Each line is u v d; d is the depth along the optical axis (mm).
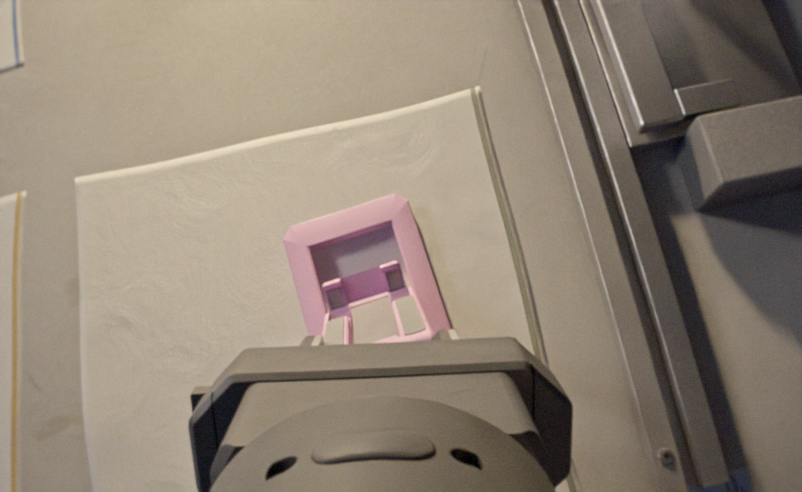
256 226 374
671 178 373
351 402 139
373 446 117
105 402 348
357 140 386
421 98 395
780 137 333
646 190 372
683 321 338
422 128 387
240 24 416
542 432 205
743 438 330
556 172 377
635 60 363
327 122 393
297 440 128
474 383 192
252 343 354
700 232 363
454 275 360
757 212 365
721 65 379
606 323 351
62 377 356
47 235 381
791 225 362
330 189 378
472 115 388
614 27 370
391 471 111
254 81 403
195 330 357
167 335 357
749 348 344
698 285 355
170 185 384
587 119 383
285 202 377
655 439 321
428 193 375
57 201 387
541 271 361
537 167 379
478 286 358
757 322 347
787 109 337
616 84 378
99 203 382
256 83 403
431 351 212
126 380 351
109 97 405
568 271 360
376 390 189
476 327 352
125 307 363
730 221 364
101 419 345
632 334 337
